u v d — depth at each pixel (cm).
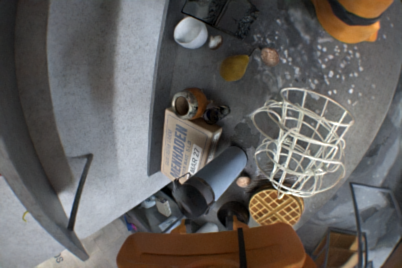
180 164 57.3
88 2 22.1
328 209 105.0
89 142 41.7
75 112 34.1
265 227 15.9
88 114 37.7
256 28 33.0
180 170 58.5
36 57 19.6
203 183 31.8
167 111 52.5
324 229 110.1
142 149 63.5
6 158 8.6
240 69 35.1
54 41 21.3
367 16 8.8
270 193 41.4
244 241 14.3
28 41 16.2
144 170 71.2
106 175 53.0
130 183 66.9
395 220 50.7
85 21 24.5
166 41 44.3
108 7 26.5
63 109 30.9
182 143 53.0
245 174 49.7
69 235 21.4
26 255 26.5
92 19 25.5
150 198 229.4
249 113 42.6
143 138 61.0
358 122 24.5
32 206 12.5
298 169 38.1
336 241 96.6
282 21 28.4
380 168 66.6
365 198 78.5
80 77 31.1
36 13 14.2
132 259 12.0
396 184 54.2
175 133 53.5
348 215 91.4
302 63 29.6
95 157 45.7
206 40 42.6
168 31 42.7
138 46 39.7
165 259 12.8
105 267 143.0
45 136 29.0
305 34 26.4
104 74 36.2
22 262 24.0
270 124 39.8
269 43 32.6
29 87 21.1
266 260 10.9
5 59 9.3
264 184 45.4
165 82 53.6
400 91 42.6
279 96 36.0
